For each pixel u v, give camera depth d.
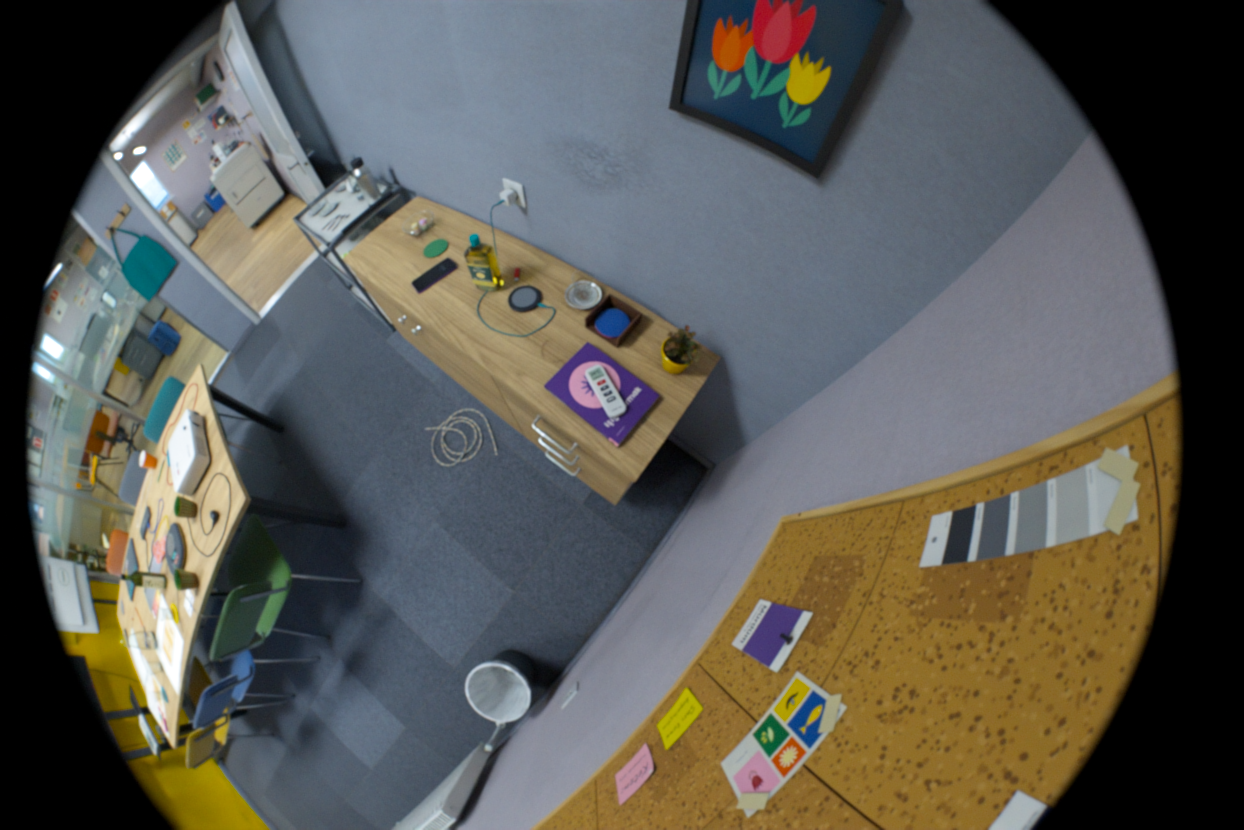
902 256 0.376
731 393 1.042
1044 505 0.097
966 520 0.172
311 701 1.104
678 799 0.232
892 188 0.304
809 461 0.606
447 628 1.334
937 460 0.256
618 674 0.753
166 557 0.581
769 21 0.192
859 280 0.474
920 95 0.158
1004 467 0.148
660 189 0.598
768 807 0.149
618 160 0.585
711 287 0.749
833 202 0.397
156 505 0.661
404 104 0.663
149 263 0.616
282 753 0.916
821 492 0.489
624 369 0.868
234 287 1.942
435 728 1.166
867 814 0.082
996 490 0.151
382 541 1.429
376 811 0.909
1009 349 0.183
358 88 0.630
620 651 0.888
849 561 0.305
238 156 1.391
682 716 0.368
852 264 0.461
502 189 0.863
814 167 0.357
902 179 0.280
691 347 0.804
